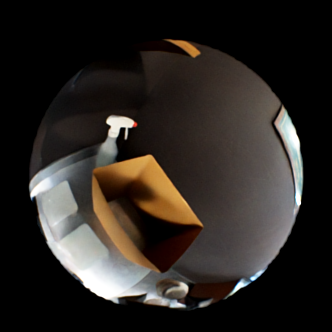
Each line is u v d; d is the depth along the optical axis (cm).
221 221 40.3
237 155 29.1
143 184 34.4
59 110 12.3
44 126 8.8
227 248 42.5
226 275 50.7
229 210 36.7
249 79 12.5
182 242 23.4
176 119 36.3
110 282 17.4
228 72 16.6
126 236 15.4
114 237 24.2
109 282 17.1
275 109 11.8
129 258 24.9
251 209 30.7
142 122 45.1
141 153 52.2
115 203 39.5
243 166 29.0
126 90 28.6
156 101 37.3
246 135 24.9
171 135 40.0
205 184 39.4
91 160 42.4
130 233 35.9
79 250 19.6
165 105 36.2
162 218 33.4
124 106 35.7
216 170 35.2
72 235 21.4
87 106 22.4
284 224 17.3
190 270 74.7
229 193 34.8
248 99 18.7
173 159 43.4
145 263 16.0
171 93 32.7
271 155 21.0
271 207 24.3
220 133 29.9
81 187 33.7
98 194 18.9
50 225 14.9
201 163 37.5
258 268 26.2
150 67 23.0
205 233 47.6
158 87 33.9
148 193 34.1
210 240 47.3
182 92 30.4
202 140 34.3
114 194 35.7
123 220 37.5
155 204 33.5
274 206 23.2
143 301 5.6
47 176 22.1
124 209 40.3
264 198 26.2
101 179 22.2
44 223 11.2
